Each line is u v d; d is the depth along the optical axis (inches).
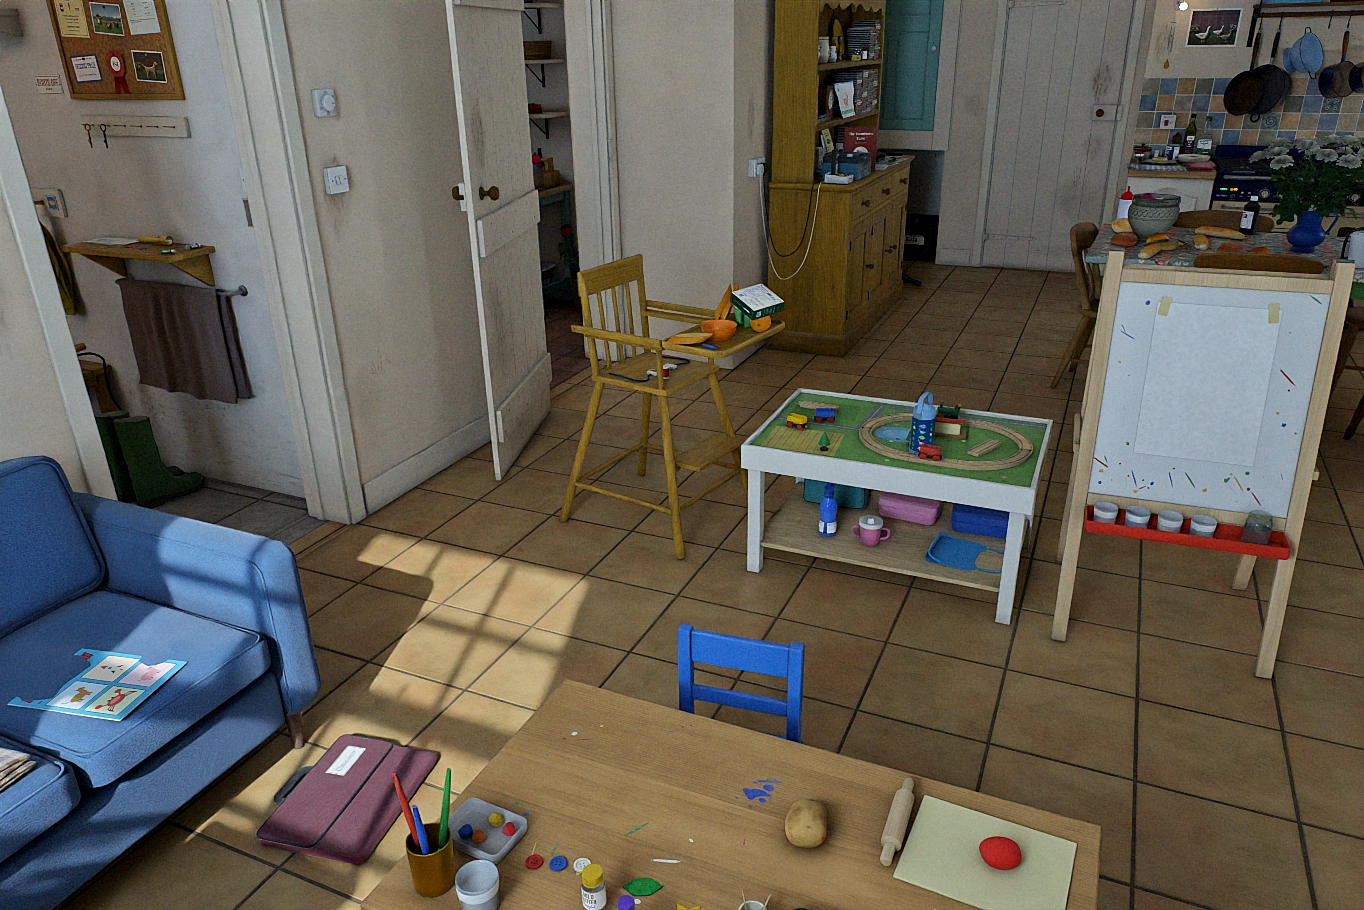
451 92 150.02
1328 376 98.19
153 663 82.49
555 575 128.87
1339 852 83.13
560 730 69.77
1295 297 98.19
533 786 64.55
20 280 95.09
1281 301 98.70
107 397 161.42
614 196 201.23
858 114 230.23
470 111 136.65
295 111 122.02
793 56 196.49
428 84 144.94
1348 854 82.91
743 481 144.88
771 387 197.13
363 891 81.14
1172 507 105.65
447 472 160.65
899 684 105.82
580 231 206.56
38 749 74.91
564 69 242.33
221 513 147.92
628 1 187.61
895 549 124.51
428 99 145.44
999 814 61.49
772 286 215.74
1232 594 121.62
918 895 55.79
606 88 192.51
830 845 59.37
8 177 91.98
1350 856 82.71
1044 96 272.15
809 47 194.54
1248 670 107.03
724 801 62.97
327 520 145.06
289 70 120.22
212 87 129.17
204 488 156.48
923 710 101.66
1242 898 78.90
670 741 68.46
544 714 71.47
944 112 283.67
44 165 148.83
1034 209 284.24
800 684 77.67
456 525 142.81
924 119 286.78
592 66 191.09
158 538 91.37
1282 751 94.89
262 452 152.75
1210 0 232.70
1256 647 111.00
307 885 81.82
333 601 123.78
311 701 94.79
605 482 156.06
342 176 130.58
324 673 109.56
